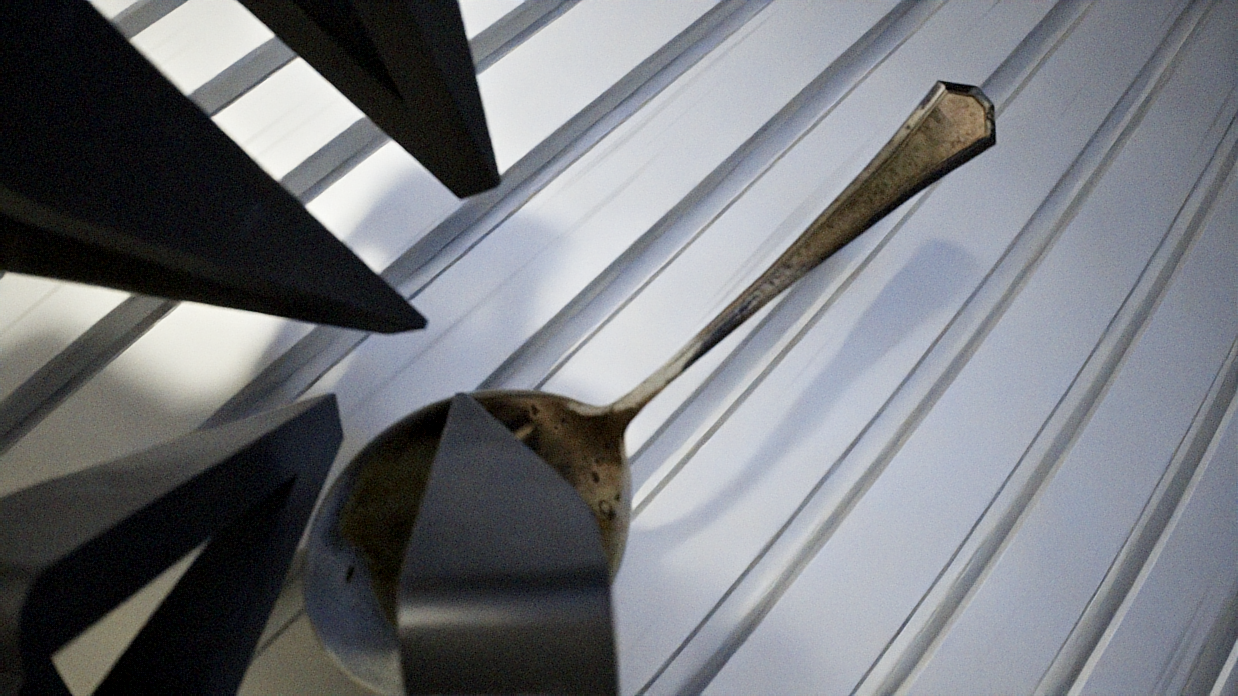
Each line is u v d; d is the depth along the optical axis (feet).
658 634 0.601
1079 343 0.739
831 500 0.695
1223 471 0.719
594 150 0.729
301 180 0.697
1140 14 0.909
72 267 0.304
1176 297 0.776
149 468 0.329
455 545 0.261
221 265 0.274
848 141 0.774
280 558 0.405
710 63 0.780
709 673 0.601
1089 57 0.868
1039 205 0.785
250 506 0.372
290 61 0.760
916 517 0.660
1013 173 0.793
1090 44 0.875
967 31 0.849
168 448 0.356
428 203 0.689
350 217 0.674
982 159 0.792
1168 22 0.914
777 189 0.744
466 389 0.641
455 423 0.404
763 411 0.671
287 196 0.297
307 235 0.308
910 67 0.818
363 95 0.402
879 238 0.789
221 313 0.632
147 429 0.594
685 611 0.609
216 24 0.718
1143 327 0.761
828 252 0.548
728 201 0.777
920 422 0.689
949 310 0.729
